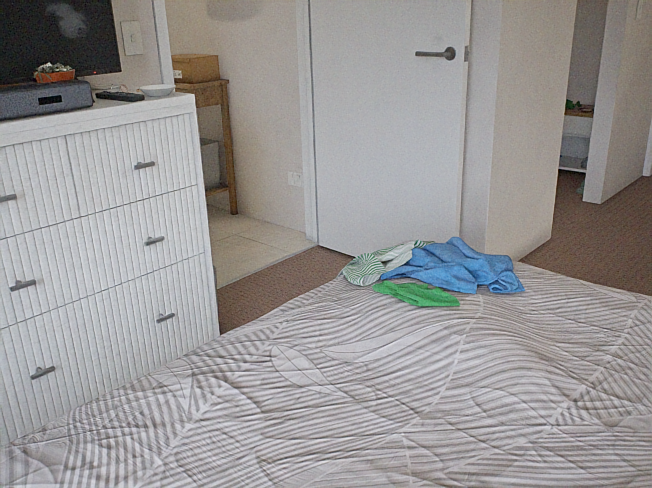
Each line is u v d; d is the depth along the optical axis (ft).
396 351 3.666
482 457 2.877
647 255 10.023
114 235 5.887
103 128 5.557
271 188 11.699
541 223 10.364
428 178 8.742
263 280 9.554
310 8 9.528
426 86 8.333
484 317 3.811
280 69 10.641
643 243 10.494
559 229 11.218
